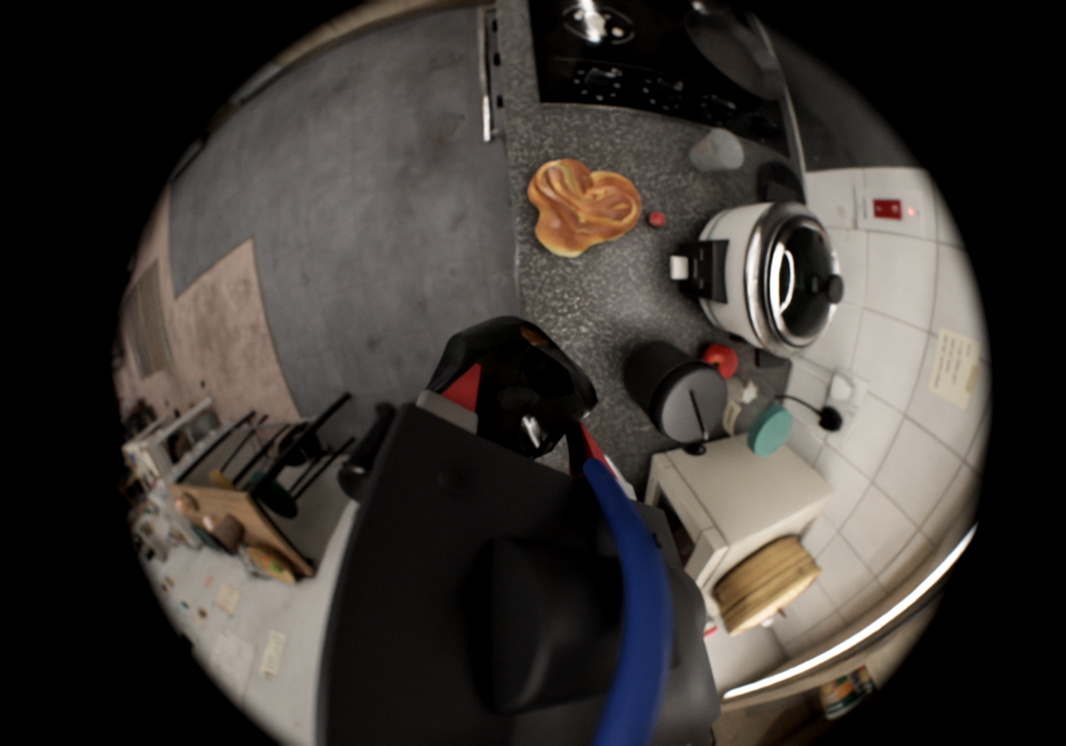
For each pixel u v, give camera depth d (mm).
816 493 346
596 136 285
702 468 472
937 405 145
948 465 114
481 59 288
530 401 118
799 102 189
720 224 292
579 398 127
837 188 238
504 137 748
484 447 65
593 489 73
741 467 454
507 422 114
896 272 188
